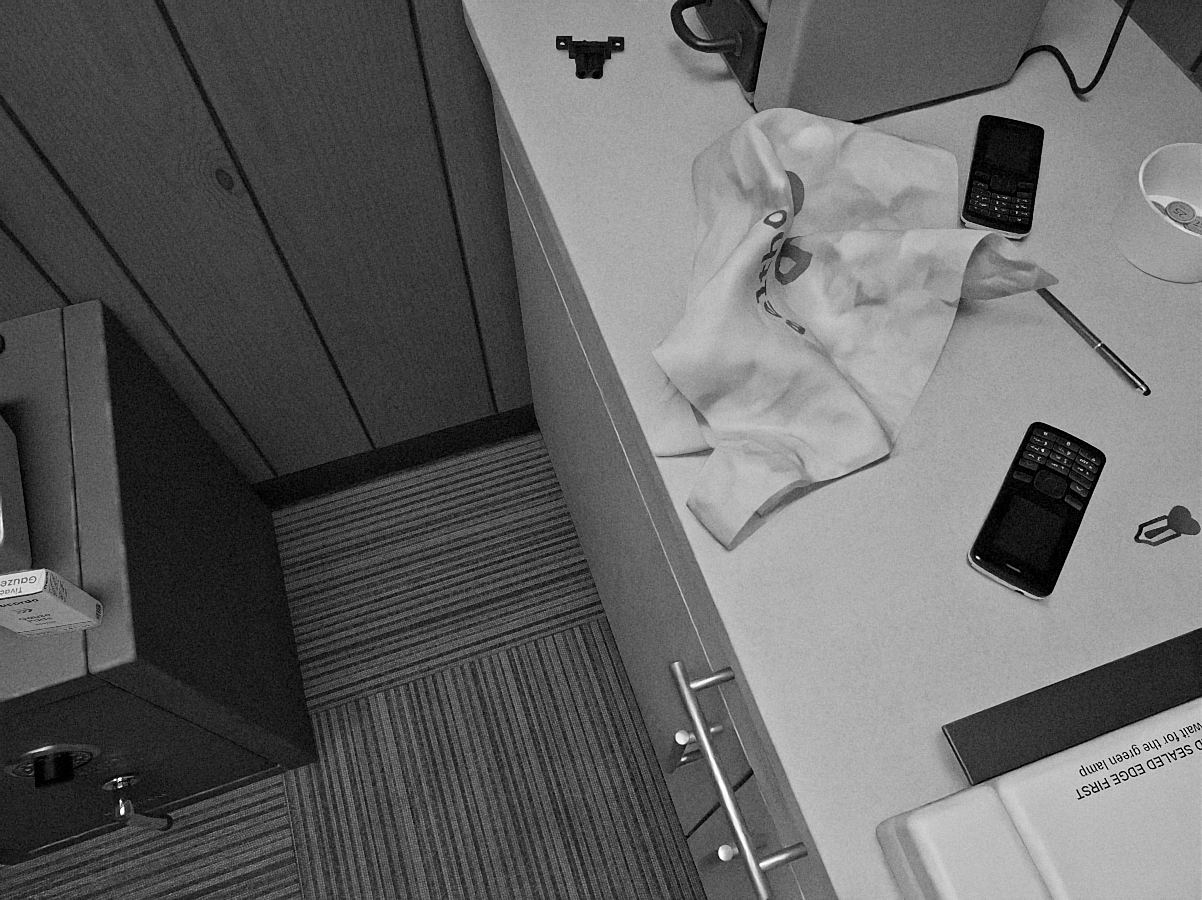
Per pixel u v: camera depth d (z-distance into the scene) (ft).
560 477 4.839
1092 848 1.475
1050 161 2.551
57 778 3.226
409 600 4.993
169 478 3.622
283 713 4.225
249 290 3.711
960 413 2.155
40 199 3.030
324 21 2.829
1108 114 2.643
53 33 2.588
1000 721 1.684
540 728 4.667
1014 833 1.489
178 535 3.524
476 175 3.588
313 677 4.788
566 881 4.327
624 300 2.311
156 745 3.565
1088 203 2.476
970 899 1.439
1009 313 2.297
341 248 3.681
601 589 4.501
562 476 4.722
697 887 4.317
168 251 3.399
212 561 3.852
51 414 3.204
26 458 3.120
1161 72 2.730
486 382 4.885
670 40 2.791
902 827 1.531
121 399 3.353
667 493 2.065
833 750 1.784
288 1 2.736
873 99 2.528
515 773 4.561
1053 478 2.012
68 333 3.371
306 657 4.839
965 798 1.515
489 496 5.298
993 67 2.582
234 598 4.005
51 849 4.320
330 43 2.899
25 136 2.833
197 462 4.070
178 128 2.976
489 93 3.272
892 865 1.632
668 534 2.445
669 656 3.045
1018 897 1.441
